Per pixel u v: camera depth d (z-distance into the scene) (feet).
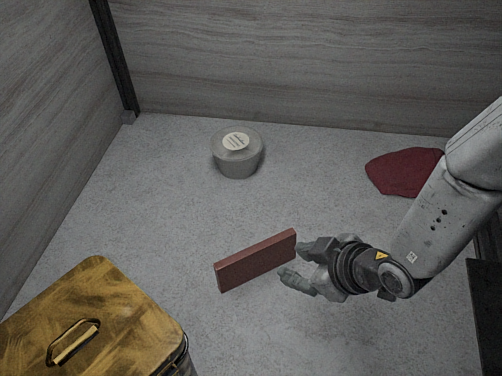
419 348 2.368
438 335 2.411
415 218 1.363
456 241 1.276
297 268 2.746
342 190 3.171
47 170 2.879
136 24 3.292
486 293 2.399
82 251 2.919
